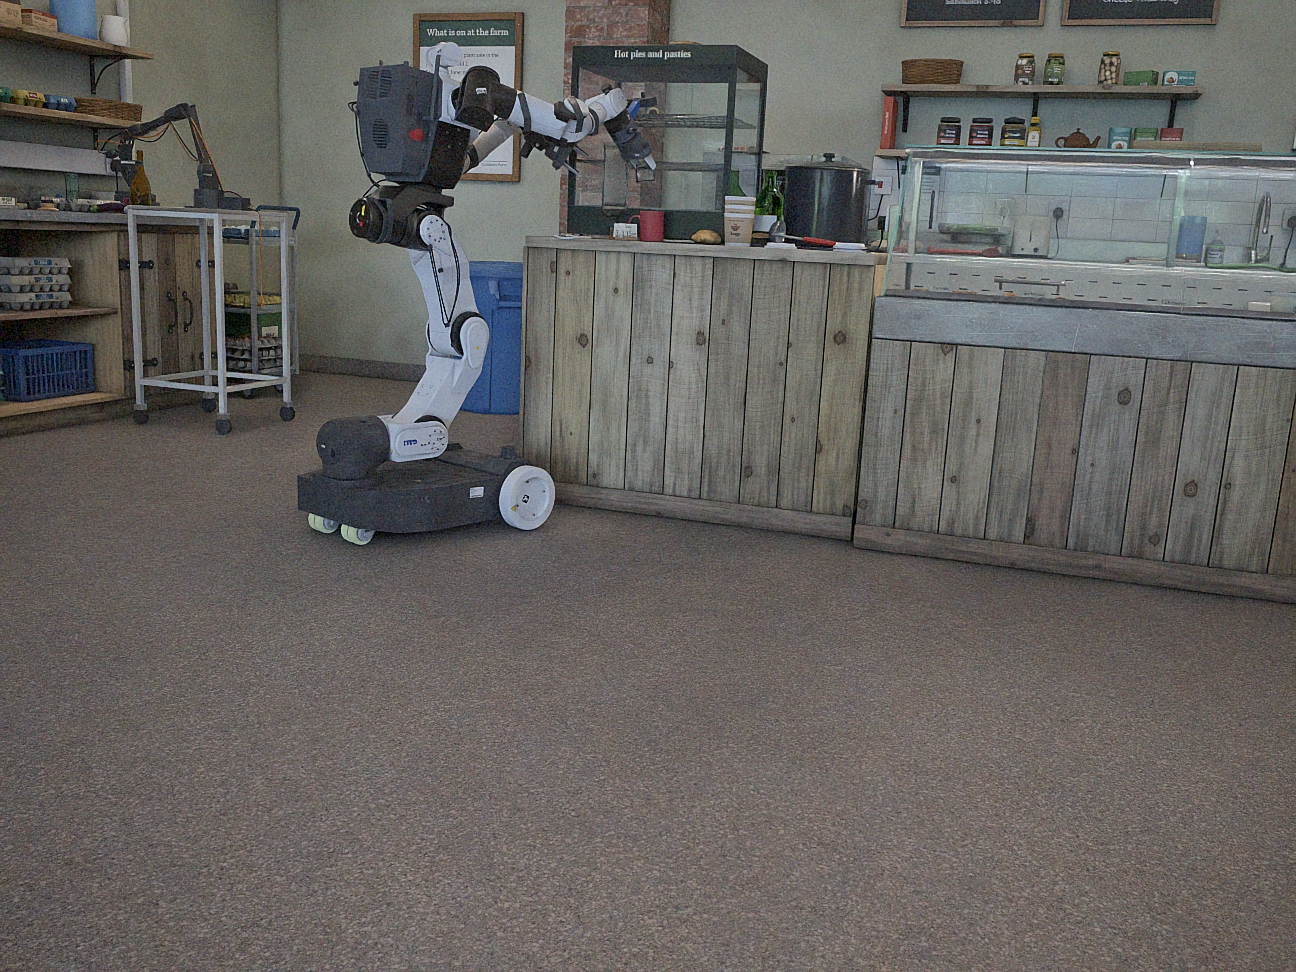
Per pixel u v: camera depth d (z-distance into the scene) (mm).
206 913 1585
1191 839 1919
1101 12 5461
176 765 2004
